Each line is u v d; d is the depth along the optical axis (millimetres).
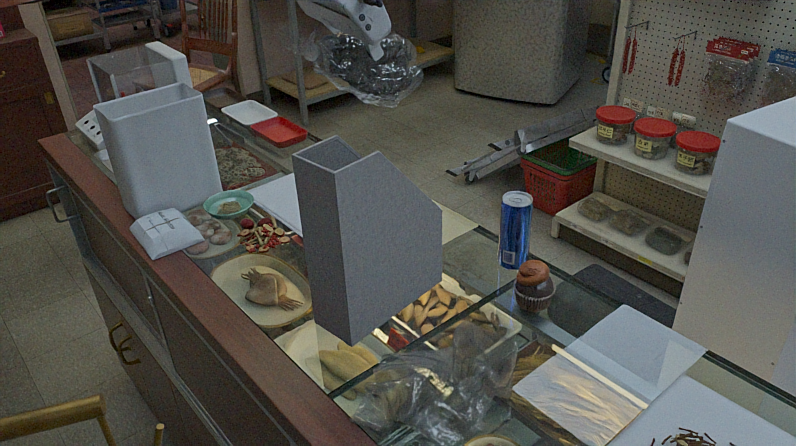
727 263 1539
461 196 3344
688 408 926
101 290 1928
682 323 1723
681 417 913
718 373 1665
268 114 1863
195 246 1643
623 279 2484
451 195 3356
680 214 2789
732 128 1420
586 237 2848
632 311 2334
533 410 1184
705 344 1674
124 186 1372
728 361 1625
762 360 1534
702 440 862
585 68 4916
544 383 1173
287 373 1010
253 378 1003
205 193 1450
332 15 870
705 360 1691
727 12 2326
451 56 4787
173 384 1574
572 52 4304
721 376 1659
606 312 2326
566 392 1142
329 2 811
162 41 5874
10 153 3150
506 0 4019
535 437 1379
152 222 1335
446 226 3107
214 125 1802
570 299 2387
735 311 1560
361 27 809
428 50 4819
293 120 4251
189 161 1393
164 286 1234
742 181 1439
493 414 1435
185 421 1643
